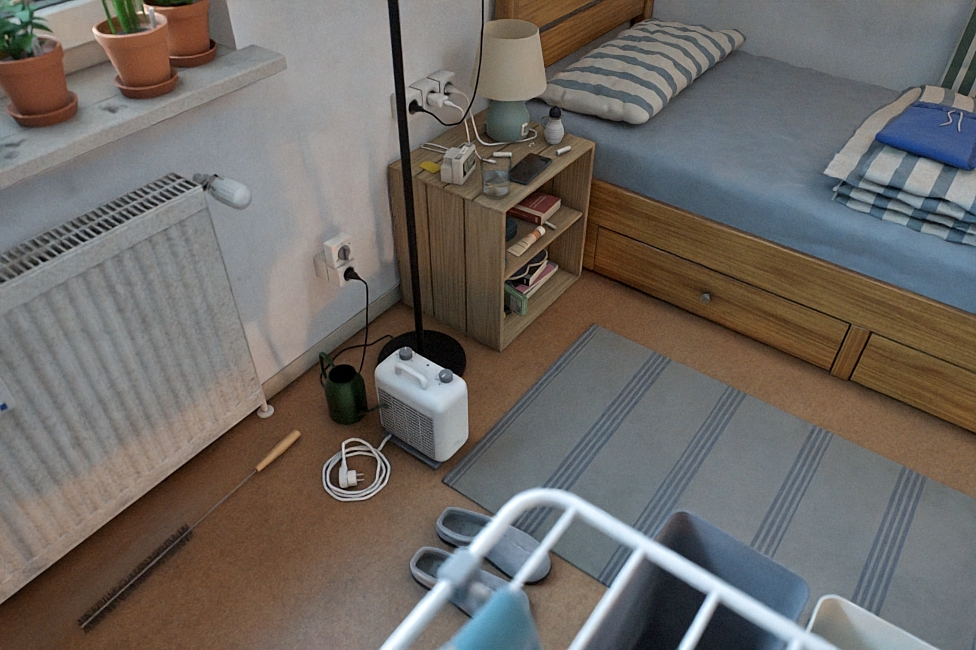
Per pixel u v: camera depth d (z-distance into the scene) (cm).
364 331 216.9
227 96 148.7
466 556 59.2
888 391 196.3
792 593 115.3
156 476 157.1
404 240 209.1
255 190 164.6
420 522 167.9
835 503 171.8
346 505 171.2
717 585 57.8
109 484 147.5
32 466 131.3
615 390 198.8
